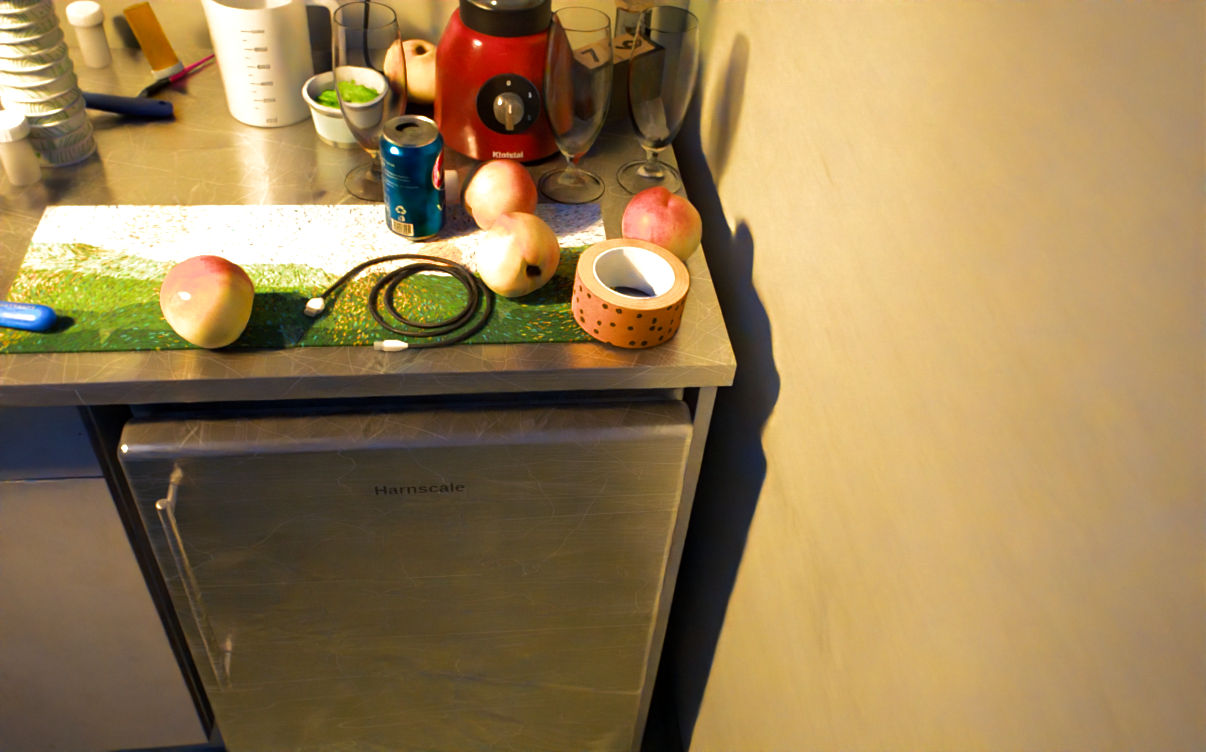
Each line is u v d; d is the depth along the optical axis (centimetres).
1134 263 50.1
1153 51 48.3
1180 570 47.5
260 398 97.4
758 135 111.3
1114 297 51.7
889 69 77.5
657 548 116.7
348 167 120.6
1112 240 51.7
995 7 62.2
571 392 106.8
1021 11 59.4
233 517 104.6
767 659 113.4
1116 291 51.5
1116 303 51.5
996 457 63.5
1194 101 45.8
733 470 125.4
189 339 94.5
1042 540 58.8
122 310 100.1
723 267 127.5
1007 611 62.8
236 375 95.5
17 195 112.2
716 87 128.4
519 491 106.9
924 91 71.8
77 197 112.7
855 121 84.3
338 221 112.6
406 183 105.1
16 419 101.1
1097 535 53.6
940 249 70.1
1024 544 60.6
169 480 99.7
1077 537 55.4
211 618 116.1
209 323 93.0
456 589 117.7
